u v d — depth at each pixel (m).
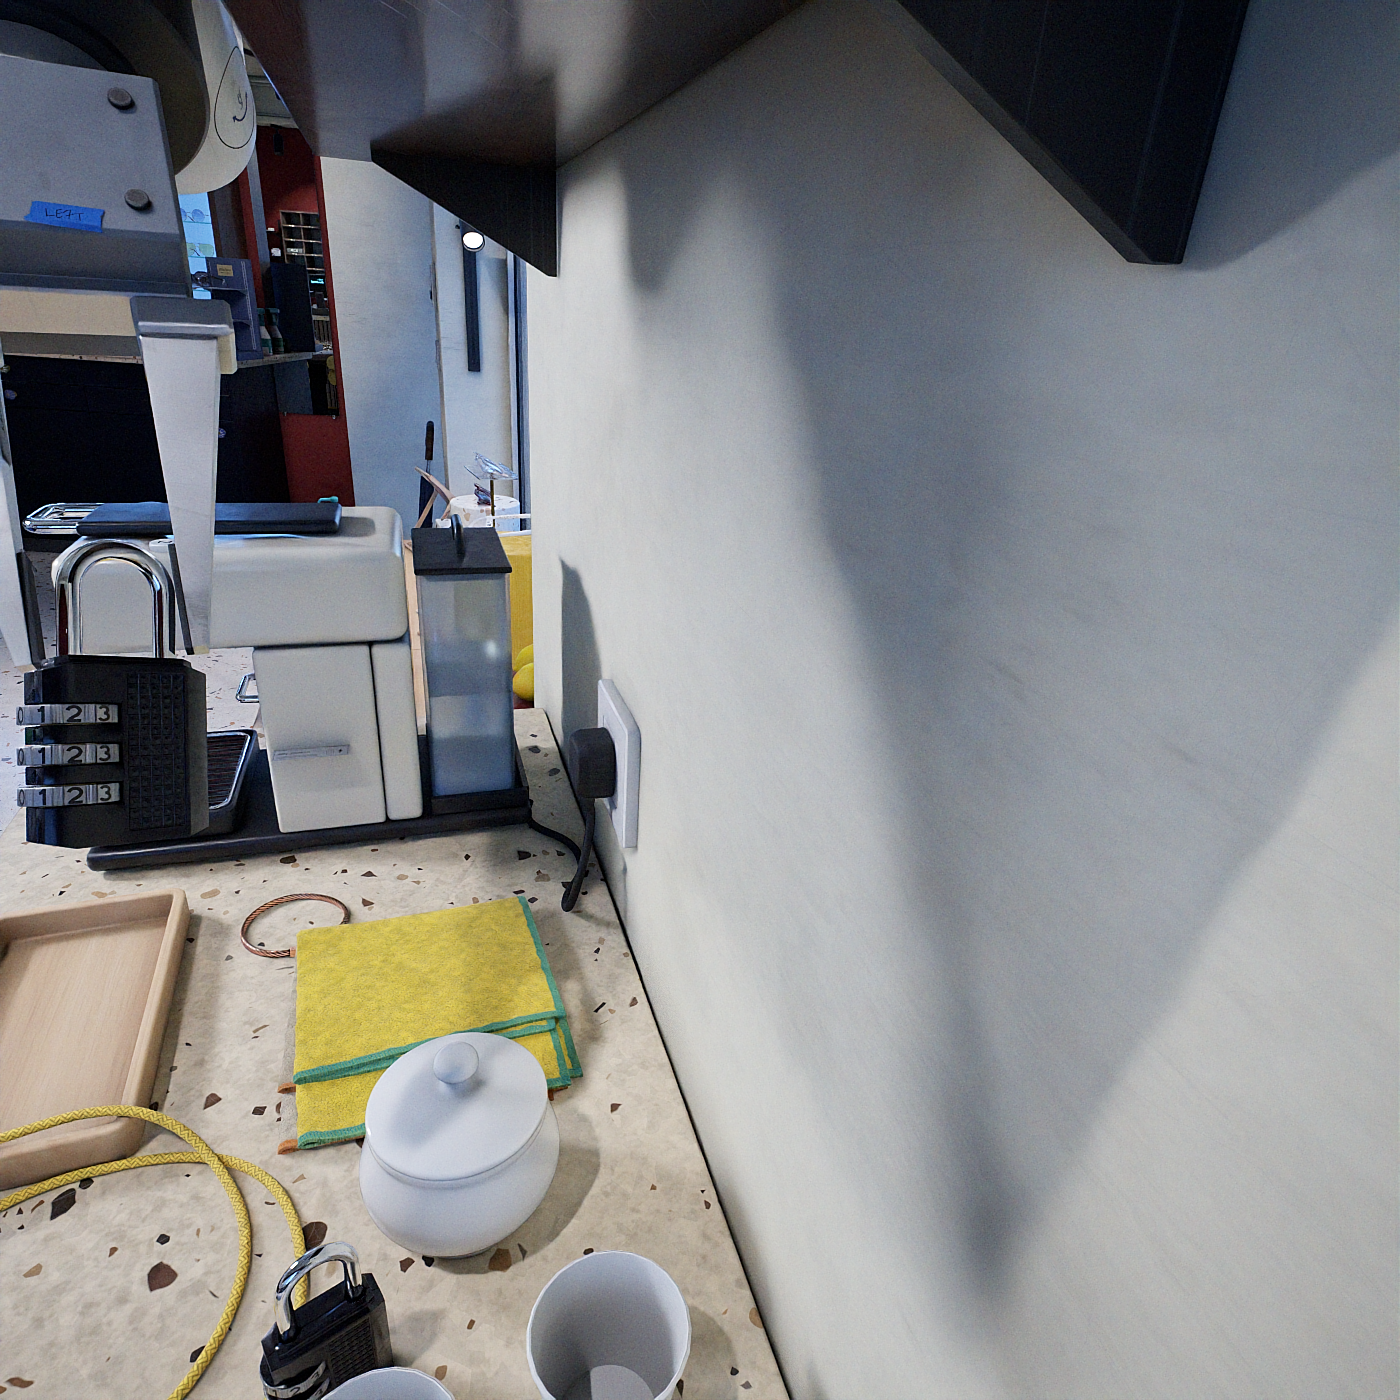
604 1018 0.533
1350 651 0.122
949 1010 0.225
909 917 0.241
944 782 0.220
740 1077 0.393
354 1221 0.408
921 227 0.212
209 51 0.390
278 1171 0.428
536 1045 0.497
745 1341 0.372
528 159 0.596
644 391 0.463
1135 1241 0.169
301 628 0.594
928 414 0.215
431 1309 0.375
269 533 0.605
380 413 3.849
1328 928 0.128
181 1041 0.496
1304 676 0.128
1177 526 0.148
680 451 0.411
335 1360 0.325
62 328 0.268
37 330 0.267
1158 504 0.151
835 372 0.259
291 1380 0.314
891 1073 0.258
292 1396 0.318
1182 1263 0.158
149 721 0.244
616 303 0.508
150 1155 0.427
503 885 0.645
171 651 0.255
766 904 0.346
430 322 3.764
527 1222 0.413
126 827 0.238
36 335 0.275
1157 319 0.149
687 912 0.457
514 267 2.468
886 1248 0.269
